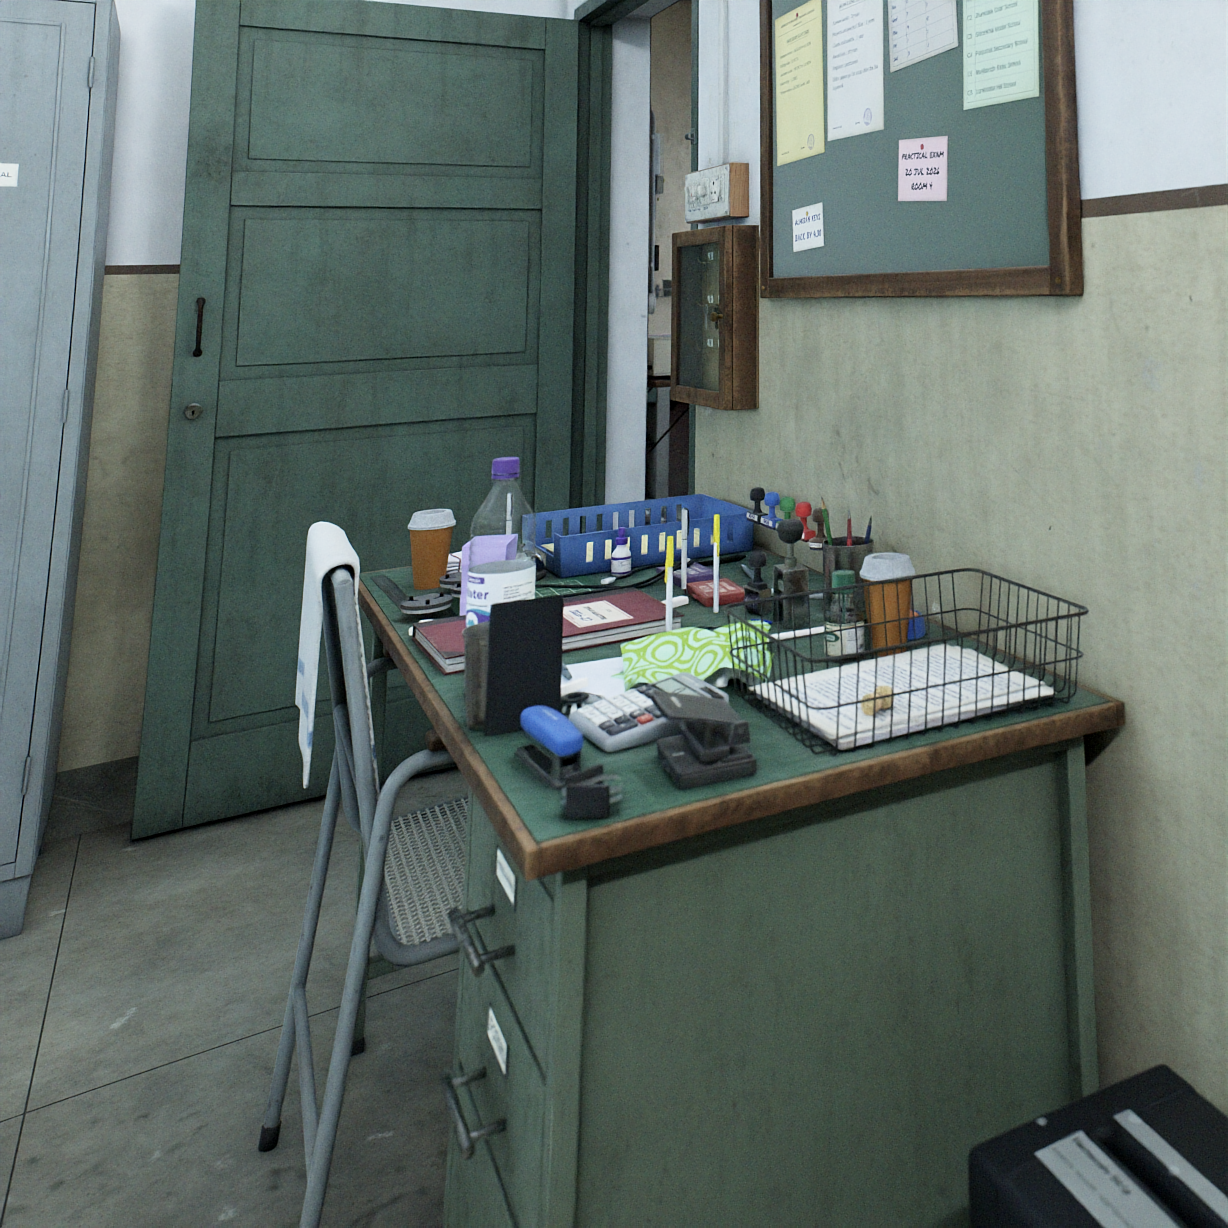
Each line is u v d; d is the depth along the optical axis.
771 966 1.289
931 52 1.934
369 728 1.667
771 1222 1.262
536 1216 1.169
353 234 3.411
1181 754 1.416
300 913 2.660
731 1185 1.247
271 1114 1.966
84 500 3.159
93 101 2.864
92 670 3.164
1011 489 1.721
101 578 3.191
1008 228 1.730
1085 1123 1.236
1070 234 1.599
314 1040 2.222
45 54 2.831
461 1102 1.446
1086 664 1.566
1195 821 1.394
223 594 3.176
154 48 3.377
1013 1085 1.412
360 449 3.359
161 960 2.516
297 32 3.409
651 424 7.300
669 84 8.017
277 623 3.224
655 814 1.201
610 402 3.779
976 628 1.780
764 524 2.227
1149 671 1.466
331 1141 1.573
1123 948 1.488
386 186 3.461
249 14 3.349
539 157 3.685
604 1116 1.195
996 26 1.779
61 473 2.758
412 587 2.165
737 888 1.280
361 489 3.349
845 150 2.176
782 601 1.854
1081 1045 1.436
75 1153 1.993
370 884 1.617
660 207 7.887
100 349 3.241
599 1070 1.196
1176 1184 1.159
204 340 3.211
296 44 3.400
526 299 3.613
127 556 3.221
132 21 3.360
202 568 3.155
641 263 3.879
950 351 1.875
